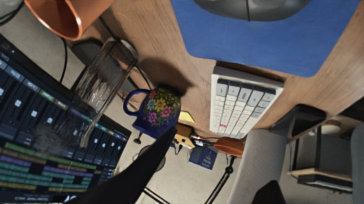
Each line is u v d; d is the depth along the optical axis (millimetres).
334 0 70
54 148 291
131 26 215
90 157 408
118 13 196
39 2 97
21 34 251
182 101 411
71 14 130
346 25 78
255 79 199
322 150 967
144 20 195
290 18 108
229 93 231
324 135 1015
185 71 277
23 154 217
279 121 279
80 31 106
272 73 188
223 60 205
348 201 682
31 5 91
